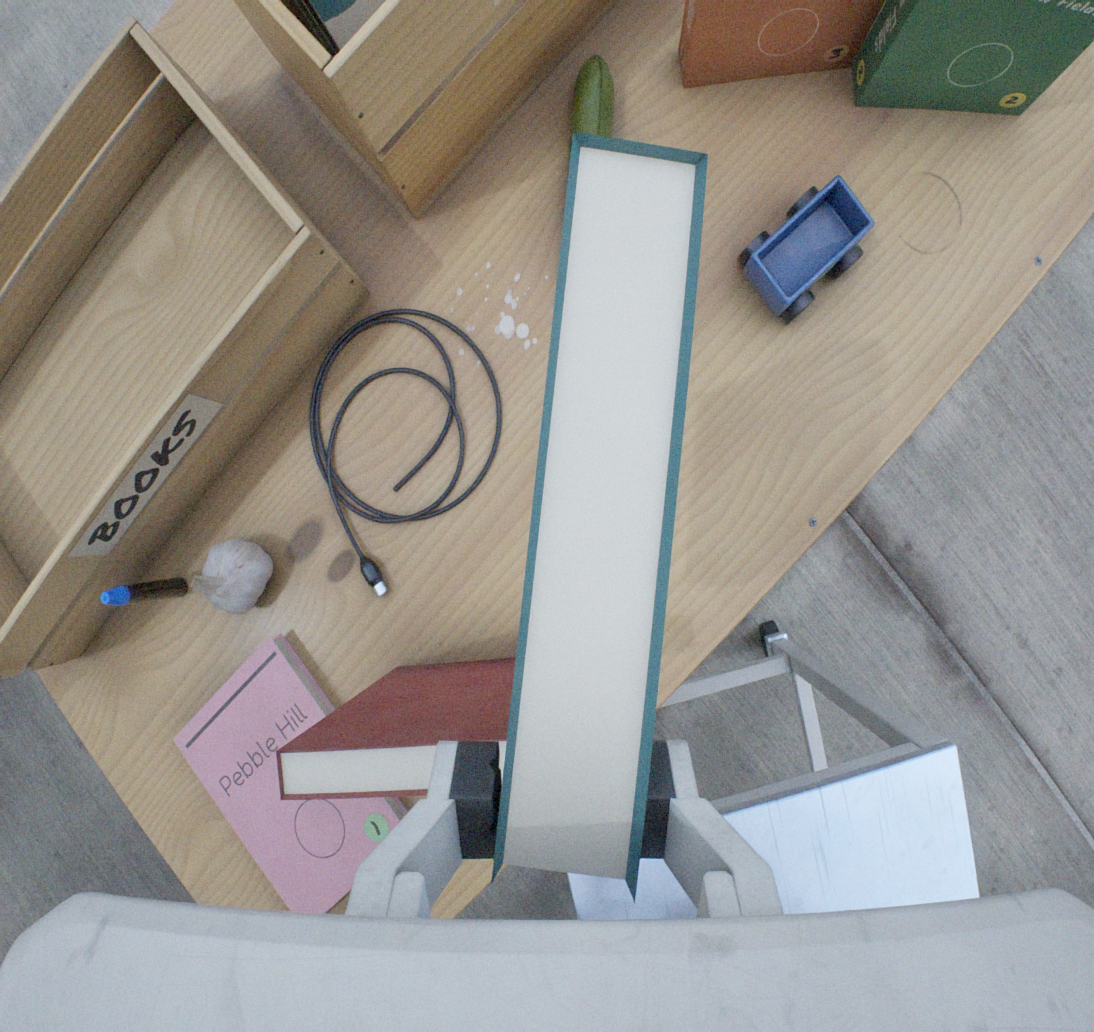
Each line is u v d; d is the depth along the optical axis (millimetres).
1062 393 1182
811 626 1236
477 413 547
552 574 136
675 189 140
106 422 569
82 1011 91
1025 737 1194
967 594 1205
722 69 506
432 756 338
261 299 442
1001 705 1199
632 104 532
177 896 1371
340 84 369
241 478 568
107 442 569
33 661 523
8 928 1424
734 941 101
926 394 510
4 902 1423
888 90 488
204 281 558
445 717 381
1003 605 1198
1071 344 1179
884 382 514
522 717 134
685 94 527
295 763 346
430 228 549
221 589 517
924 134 508
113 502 465
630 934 104
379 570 551
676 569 531
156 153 552
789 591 1239
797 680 1043
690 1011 93
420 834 130
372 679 557
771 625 1192
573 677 135
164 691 577
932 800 571
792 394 521
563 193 538
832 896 580
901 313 512
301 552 563
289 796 345
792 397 521
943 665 1210
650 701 133
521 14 448
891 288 512
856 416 516
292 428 563
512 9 443
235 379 485
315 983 97
